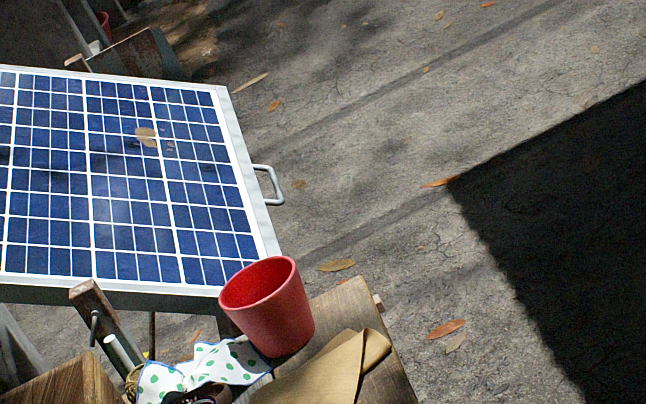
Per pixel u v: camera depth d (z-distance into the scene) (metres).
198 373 1.729
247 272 1.796
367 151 3.976
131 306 2.016
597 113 3.567
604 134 3.463
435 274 3.273
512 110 3.789
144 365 1.771
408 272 3.334
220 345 1.807
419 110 4.048
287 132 4.337
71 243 2.123
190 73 5.179
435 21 4.549
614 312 2.850
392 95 4.218
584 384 2.704
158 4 6.104
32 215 2.193
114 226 2.205
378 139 4.009
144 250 2.142
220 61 5.145
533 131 3.638
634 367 2.680
